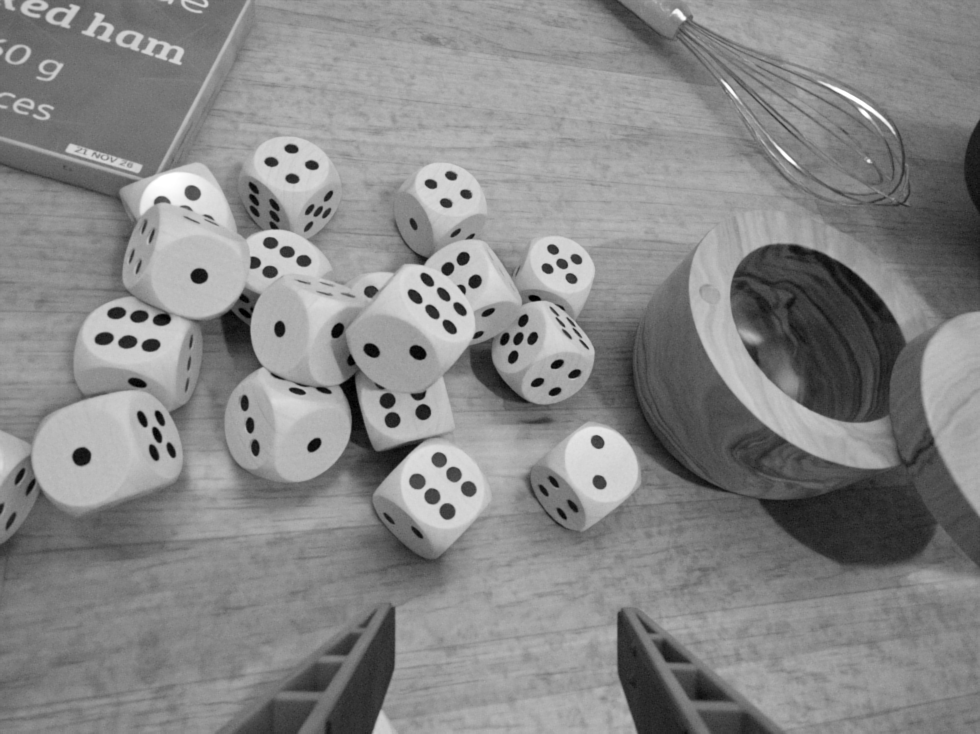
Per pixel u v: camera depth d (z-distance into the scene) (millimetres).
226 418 220
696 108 398
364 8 357
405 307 193
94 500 190
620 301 314
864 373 274
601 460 238
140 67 279
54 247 250
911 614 280
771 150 399
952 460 216
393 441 225
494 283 239
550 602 241
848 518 293
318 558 226
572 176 343
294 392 212
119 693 195
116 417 191
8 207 252
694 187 365
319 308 209
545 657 231
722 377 224
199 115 285
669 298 254
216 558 217
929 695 265
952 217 418
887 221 398
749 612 260
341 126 315
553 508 249
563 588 244
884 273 272
